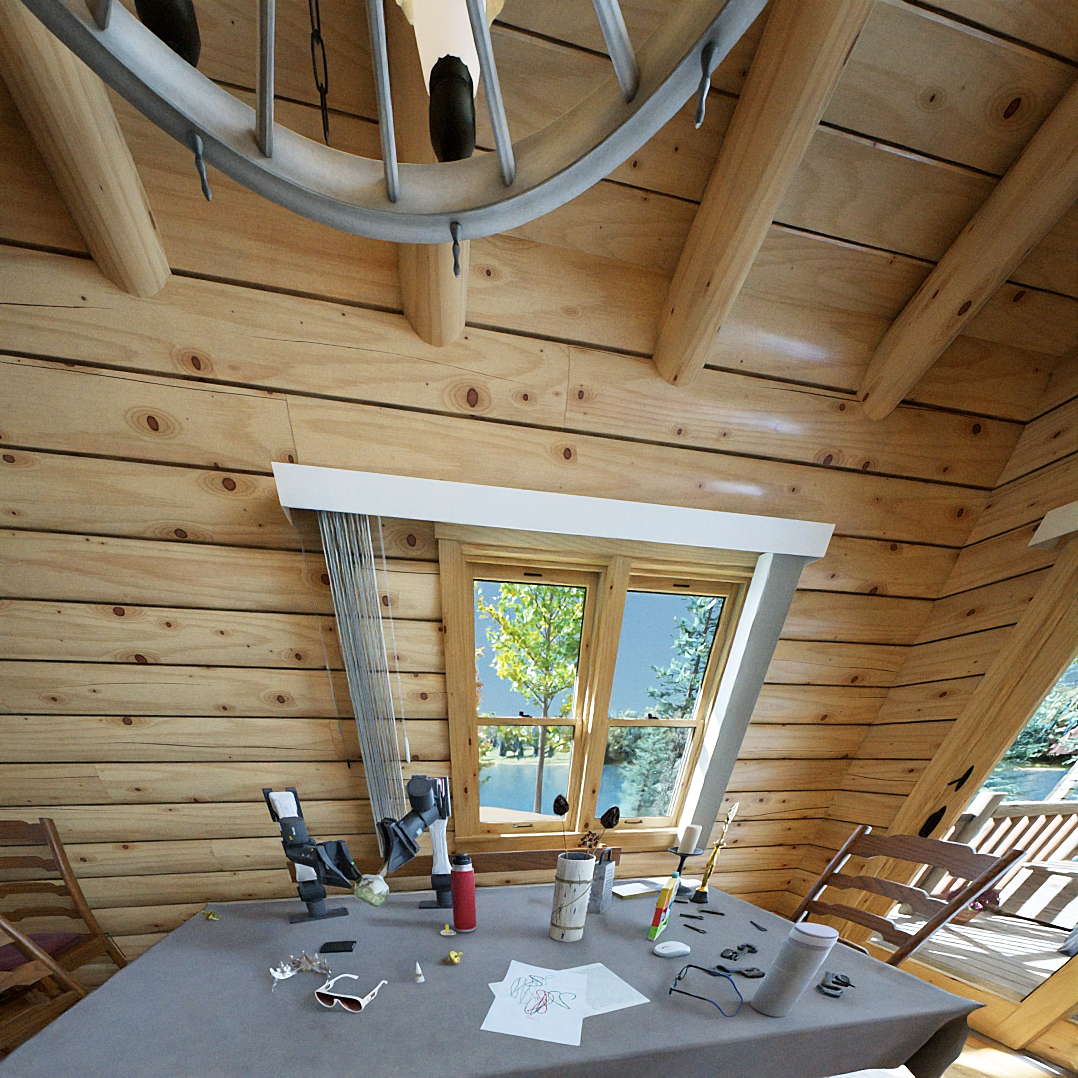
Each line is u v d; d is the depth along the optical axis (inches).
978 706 66.30
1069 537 55.54
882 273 46.71
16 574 49.84
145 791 66.36
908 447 57.74
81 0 18.20
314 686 62.03
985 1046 69.66
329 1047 28.68
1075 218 43.91
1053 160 37.46
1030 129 38.58
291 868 66.24
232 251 39.93
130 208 36.04
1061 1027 64.08
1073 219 43.97
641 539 54.30
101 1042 29.23
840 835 91.10
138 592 52.80
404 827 33.46
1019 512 60.31
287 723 64.56
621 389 49.62
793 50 31.54
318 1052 28.20
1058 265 47.13
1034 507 58.89
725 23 18.43
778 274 46.18
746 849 96.66
